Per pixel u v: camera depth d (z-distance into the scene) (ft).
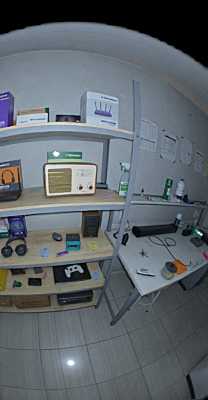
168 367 1.835
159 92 1.643
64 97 1.847
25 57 0.789
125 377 2.003
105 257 2.766
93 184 2.196
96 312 4.186
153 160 2.996
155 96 1.768
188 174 3.357
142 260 2.843
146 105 2.003
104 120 1.547
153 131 2.479
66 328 3.663
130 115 2.219
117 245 2.607
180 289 4.570
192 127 2.249
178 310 3.711
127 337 3.255
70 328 3.667
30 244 2.974
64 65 1.209
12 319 3.726
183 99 1.587
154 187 3.502
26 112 1.310
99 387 1.820
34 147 2.457
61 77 1.469
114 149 2.747
